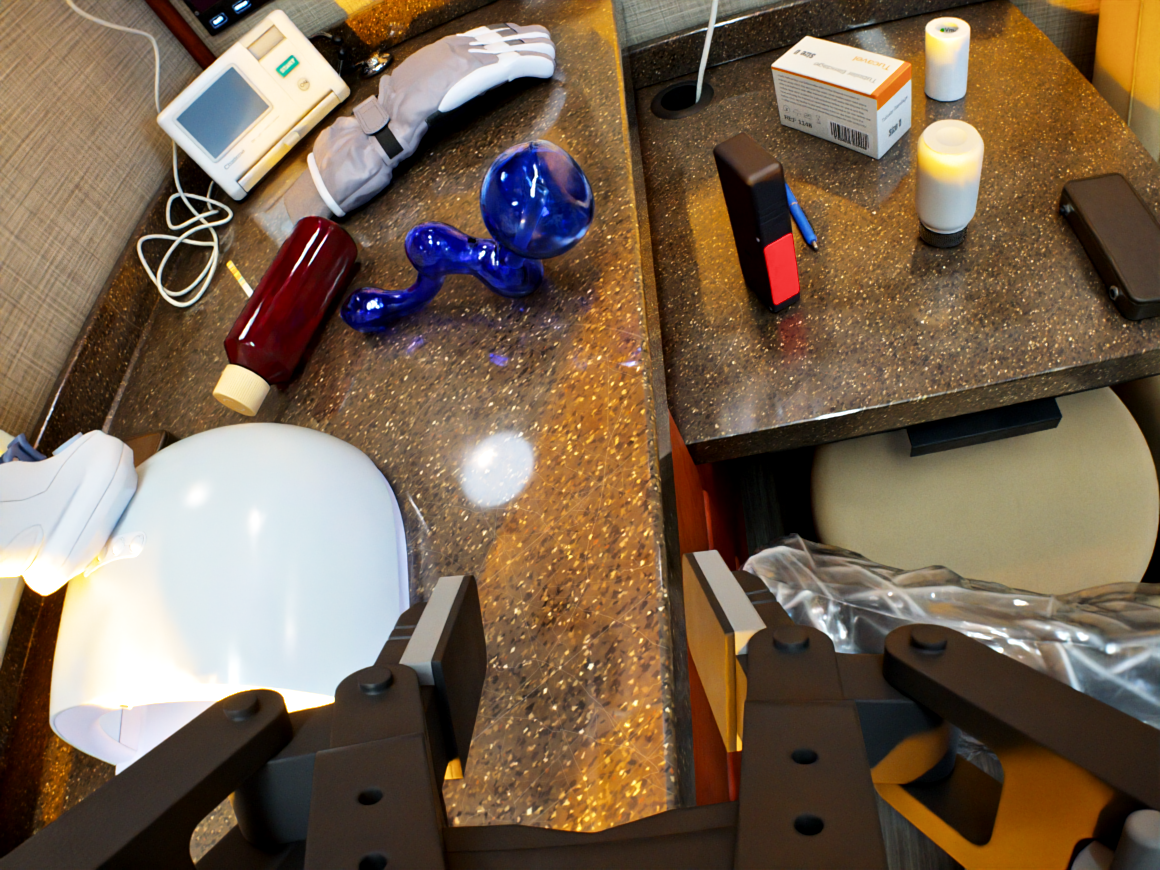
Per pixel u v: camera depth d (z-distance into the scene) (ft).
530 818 0.768
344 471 1.036
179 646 0.758
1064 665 0.768
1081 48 2.219
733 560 2.056
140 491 0.931
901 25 2.170
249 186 2.090
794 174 1.964
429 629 0.334
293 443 1.028
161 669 0.746
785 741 0.186
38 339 1.590
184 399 1.600
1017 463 1.879
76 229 1.753
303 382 1.416
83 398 1.656
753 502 3.961
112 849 0.165
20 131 1.566
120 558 0.850
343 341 1.434
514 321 1.248
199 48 2.297
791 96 1.958
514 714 0.851
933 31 1.729
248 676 0.753
